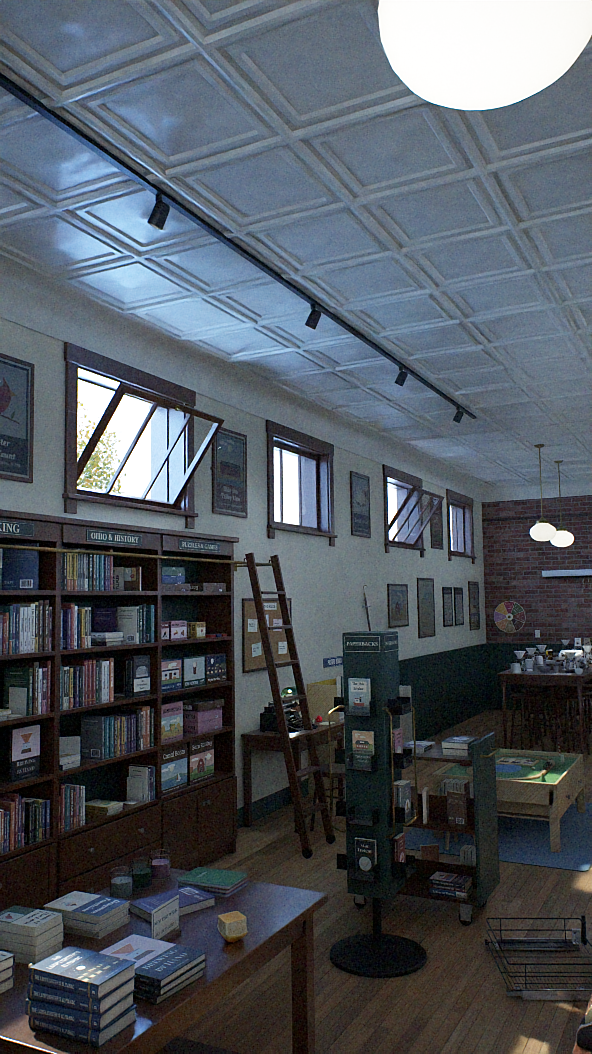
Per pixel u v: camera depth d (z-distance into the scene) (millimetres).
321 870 5465
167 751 5282
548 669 9495
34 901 4172
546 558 13183
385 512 9694
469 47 1227
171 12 2573
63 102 3020
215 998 2332
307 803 7280
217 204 3829
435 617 11216
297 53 2799
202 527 6282
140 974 2145
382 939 4250
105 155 3352
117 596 5337
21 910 2488
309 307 5210
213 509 6405
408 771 8577
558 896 4930
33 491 4751
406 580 10268
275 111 3127
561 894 4961
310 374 6678
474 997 3696
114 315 5239
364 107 3110
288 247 4331
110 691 4813
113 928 2593
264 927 2595
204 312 5274
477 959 4083
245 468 6869
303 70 2891
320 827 6504
